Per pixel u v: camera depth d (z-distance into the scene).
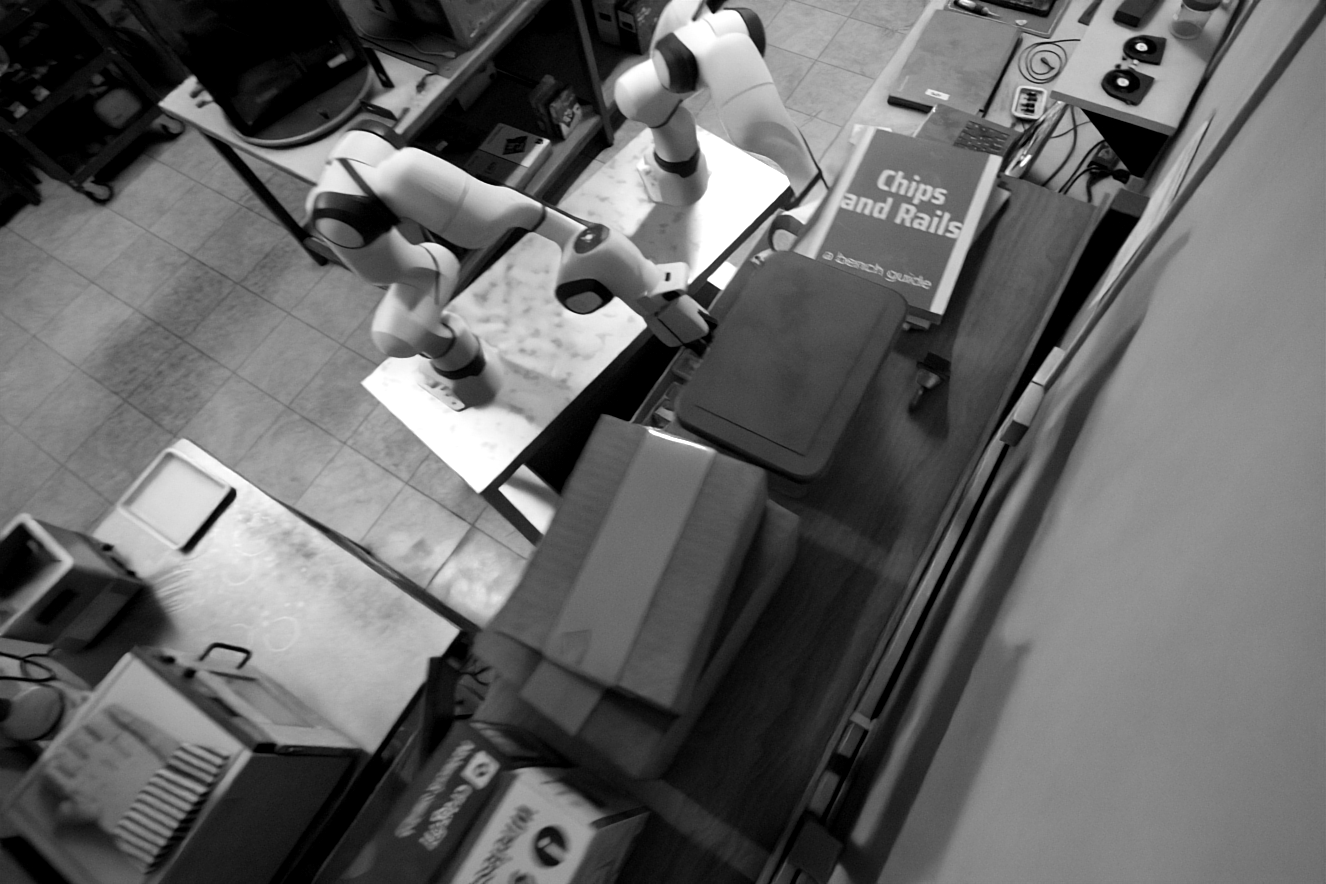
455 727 0.473
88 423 2.680
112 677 1.106
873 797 0.829
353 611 1.426
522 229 2.862
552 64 2.992
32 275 3.020
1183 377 0.470
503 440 1.697
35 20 3.258
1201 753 0.231
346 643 1.401
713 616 0.457
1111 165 1.771
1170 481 0.392
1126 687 0.312
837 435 0.581
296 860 1.252
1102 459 0.574
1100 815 0.276
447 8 2.037
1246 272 0.453
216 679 1.185
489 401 1.745
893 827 0.637
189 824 1.005
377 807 1.312
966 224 0.728
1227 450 0.337
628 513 0.463
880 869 0.602
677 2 1.368
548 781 0.420
